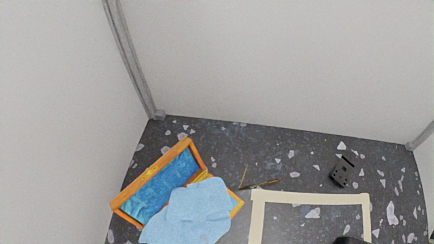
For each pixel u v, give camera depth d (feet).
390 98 1.261
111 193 1.403
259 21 1.063
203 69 1.481
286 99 1.601
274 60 1.297
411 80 1.013
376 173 1.552
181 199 1.197
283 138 1.861
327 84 1.362
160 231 1.121
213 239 1.137
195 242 1.118
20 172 0.530
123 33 1.159
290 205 1.456
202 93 1.717
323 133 1.887
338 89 1.372
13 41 0.384
